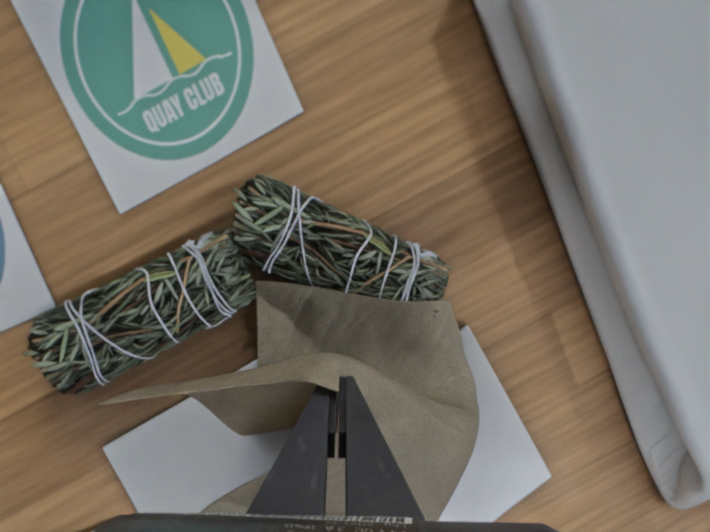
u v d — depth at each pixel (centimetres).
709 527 36.9
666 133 31.6
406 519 5.4
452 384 32.2
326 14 30.3
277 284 29.8
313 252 28.6
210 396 25.9
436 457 26.5
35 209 30.1
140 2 29.2
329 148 31.2
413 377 32.3
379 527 5.0
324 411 16.6
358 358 32.2
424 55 31.1
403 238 32.3
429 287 29.7
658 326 29.7
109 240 30.7
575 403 34.8
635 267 29.2
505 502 34.6
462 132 31.8
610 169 28.8
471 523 5.5
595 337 34.3
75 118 29.5
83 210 30.4
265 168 31.0
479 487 34.3
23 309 30.6
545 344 34.1
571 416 34.9
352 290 29.7
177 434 32.0
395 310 29.9
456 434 27.8
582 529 36.0
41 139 29.7
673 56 31.5
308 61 30.5
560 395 34.6
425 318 30.2
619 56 30.6
